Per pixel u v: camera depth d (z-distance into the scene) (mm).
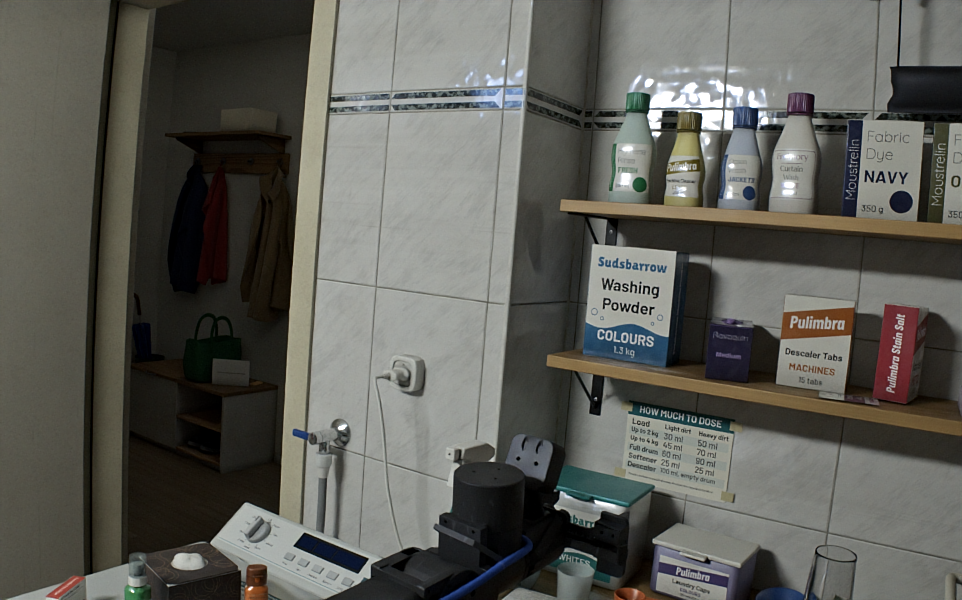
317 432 1467
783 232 1275
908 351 1057
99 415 2120
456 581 597
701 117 1254
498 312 1325
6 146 1771
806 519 1250
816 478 1243
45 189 1880
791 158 1151
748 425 1307
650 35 1403
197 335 4455
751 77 1302
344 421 1516
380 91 1470
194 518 3520
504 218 1319
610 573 724
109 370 2137
